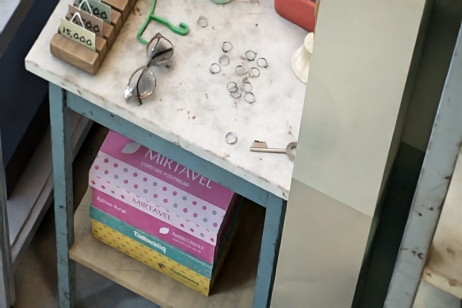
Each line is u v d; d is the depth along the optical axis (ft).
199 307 8.678
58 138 7.976
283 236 5.871
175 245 8.508
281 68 7.567
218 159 7.213
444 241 4.380
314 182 5.522
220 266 8.822
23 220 9.263
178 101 7.372
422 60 5.356
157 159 8.459
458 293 4.326
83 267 9.684
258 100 7.428
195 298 8.711
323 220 5.663
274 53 7.622
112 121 7.657
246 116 7.360
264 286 8.003
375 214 5.610
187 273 8.651
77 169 10.139
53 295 9.537
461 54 3.623
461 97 3.730
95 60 7.325
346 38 4.884
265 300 8.098
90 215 8.704
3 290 9.105
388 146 5.166
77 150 9.776
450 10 5.114
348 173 5.383
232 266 8.868
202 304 8.692
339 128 5.228
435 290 5.534
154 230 8.497
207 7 7.761
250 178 7.193
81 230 8.908
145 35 7.603
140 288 8.712
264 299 8.096
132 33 7.602
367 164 5.293
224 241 8.592
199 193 8.350
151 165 8.429
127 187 8.323
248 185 7.462
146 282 8.741
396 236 6.171
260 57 7.596
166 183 8.367
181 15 7.709
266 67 7.557
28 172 9.481
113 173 8.370
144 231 8.556
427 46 5.293
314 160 5.428
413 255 4.293
